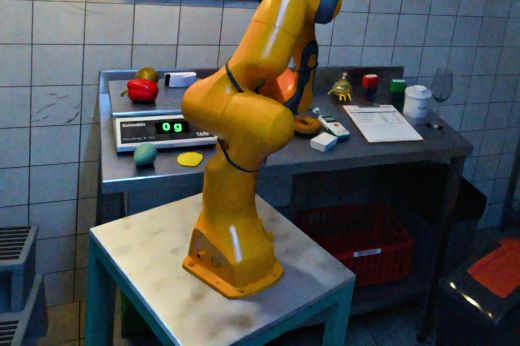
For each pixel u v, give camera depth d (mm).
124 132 1699
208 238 1215
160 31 2096
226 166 1187
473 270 2039
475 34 2768
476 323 1895
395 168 2774
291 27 1244
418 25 2603
